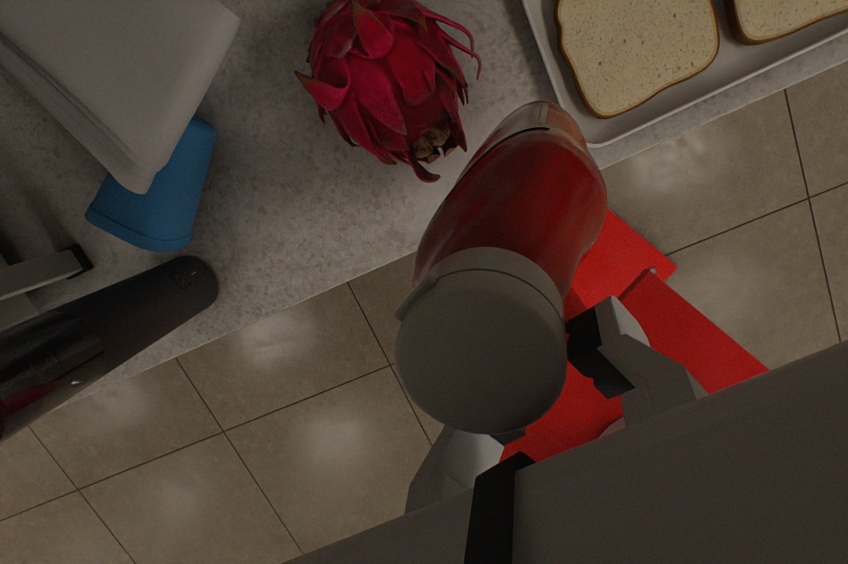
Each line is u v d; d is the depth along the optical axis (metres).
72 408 1.522
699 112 0.360
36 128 0.390
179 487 1.595
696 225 1.245
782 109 1.151
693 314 0.520
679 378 0.089
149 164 0.309
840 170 1.185
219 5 0.279
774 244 1.249
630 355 0.103
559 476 0.085
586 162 0.153
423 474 0.128
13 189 0.406
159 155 0.308
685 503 0.067
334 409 1.472
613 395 0.122
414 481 0.129
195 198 0.376
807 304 1.293
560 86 0.351
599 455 0.082
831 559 0.052
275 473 1.557
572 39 0.336
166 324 0.347
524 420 0.110
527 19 0.347
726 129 1.171
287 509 1.599
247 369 1.445
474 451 0.135
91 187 0.402
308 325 1.390
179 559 1.693
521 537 0.083
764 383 0.070
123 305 0.311
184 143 0.342
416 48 0.283
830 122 1.154
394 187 0.389
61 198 0.406
